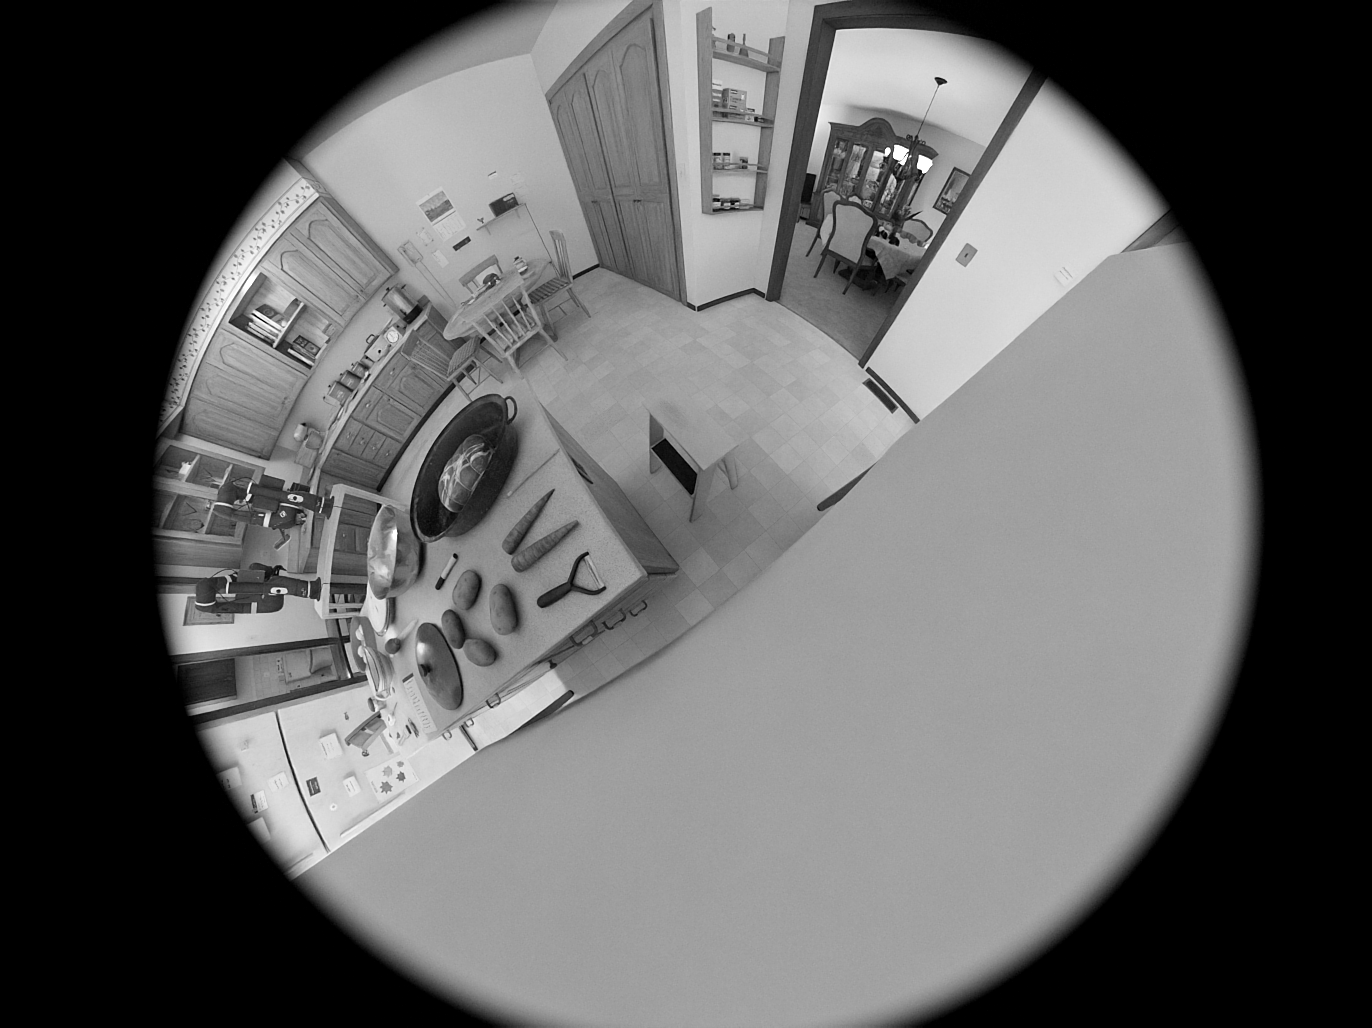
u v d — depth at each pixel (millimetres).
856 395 1544
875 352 1396
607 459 1445
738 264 1431
